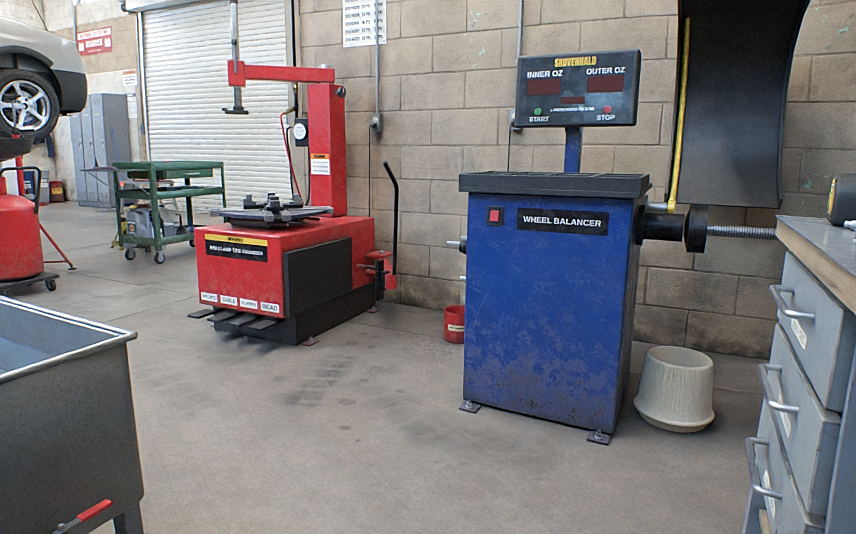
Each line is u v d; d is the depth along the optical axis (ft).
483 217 6.337
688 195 7.778
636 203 5.876
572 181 5.685
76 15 29.323
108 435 3.142
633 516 4.740
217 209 9.132
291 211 9.109
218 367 7.964
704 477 5.295
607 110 6.618
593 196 5.618
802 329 2.712
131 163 14.577
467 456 5.697
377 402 6.879
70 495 2.942
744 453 5.704
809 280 2.677
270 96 23.902
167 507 4.810
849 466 2.122
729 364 8.183
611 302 5.838
